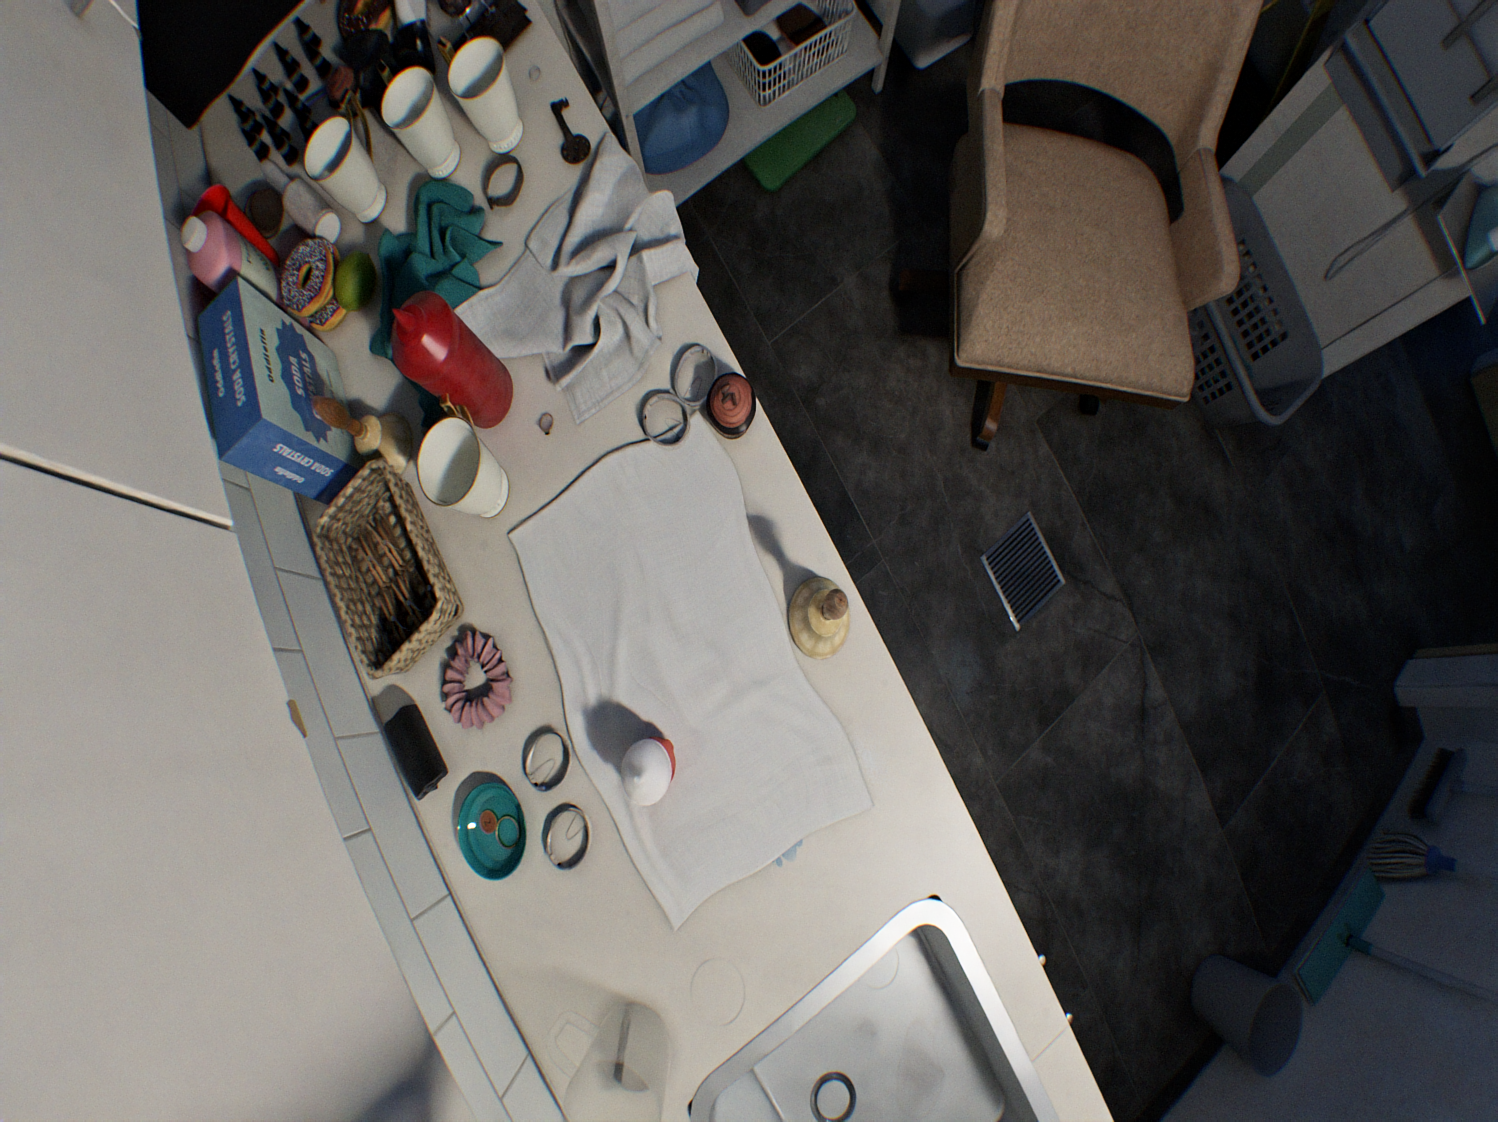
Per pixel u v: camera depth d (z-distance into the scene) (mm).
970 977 738
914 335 1735
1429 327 1772
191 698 156
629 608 767
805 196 1766
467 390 679
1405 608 1685
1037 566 1685
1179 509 1703
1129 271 1220
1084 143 1272
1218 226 1098
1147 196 1248
